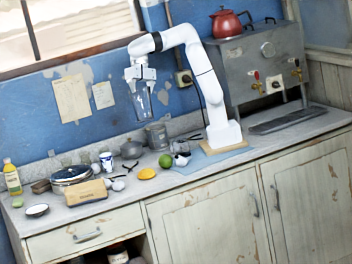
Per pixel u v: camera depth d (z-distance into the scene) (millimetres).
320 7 3632
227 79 3222
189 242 2978
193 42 3046
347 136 3127
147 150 3374
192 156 3131
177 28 3060
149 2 3391
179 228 2958
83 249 2866
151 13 3400
